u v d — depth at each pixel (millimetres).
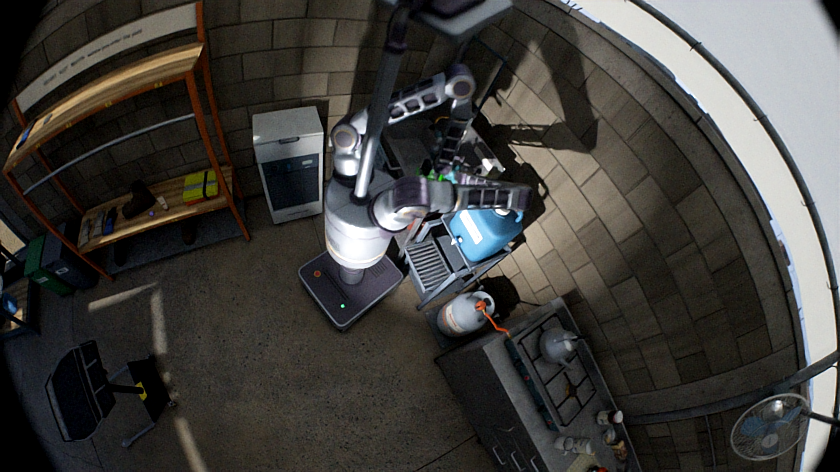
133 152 1000
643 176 1034
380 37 1463
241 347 1488
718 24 300
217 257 1730
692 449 733
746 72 338
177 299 1417
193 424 1015
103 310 975
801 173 278
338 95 1736
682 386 901
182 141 1255
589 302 1468
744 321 609
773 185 431
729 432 534
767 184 458
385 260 1976
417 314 2124
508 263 2054
